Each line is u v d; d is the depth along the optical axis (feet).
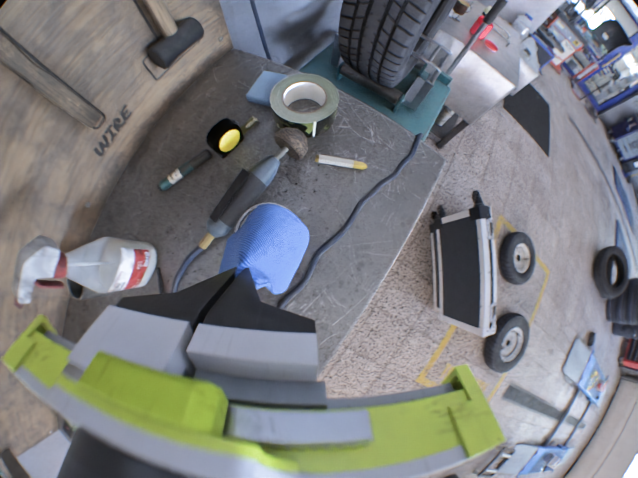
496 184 4.546
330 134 1.308
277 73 1.252
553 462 3.303
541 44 3.748
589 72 4.412
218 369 0.181
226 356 0.172
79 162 0.798
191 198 1.224
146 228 1.189
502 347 3.816
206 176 1.240
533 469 3.477
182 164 1.236
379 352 4.049
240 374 0.184
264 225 0.484
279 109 1.125
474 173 4.514
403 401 0.185
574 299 4.550
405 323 4.126
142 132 1.165
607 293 3.895
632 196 6.039
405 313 4.142
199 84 1.290
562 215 4.728
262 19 1.384
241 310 0.242
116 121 0.907
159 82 1.014
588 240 4.822
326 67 2.197
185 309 0.224
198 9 0.799
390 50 1.107
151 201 1.204
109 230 1.165
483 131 4.667
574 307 4.530
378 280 1.253
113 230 1.168
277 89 1.136
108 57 0.574
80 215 0.977
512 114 4.841
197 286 0.292
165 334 0.178
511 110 4.874
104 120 0.817
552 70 5.760
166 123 1.251
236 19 1.179
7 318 0.451
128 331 0.167
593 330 4.588
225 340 0.187
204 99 1.281
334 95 1.153
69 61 0.385
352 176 1.293
